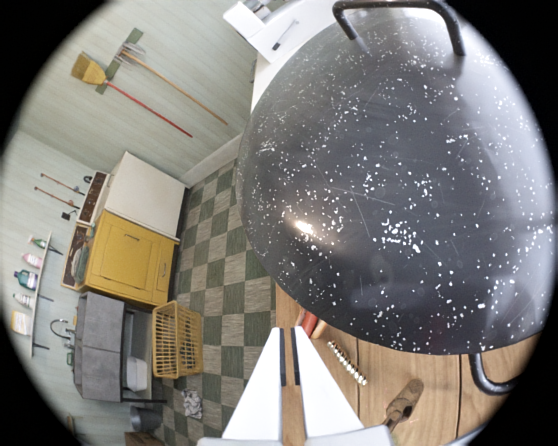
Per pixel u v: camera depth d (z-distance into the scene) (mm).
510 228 67
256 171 184
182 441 1564
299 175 149
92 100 1590
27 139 1658
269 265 165
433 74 95
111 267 1798
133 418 1776
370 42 131
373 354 309
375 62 122
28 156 1679
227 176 2411
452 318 82
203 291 2029
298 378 80
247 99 1841
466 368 216
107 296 1932
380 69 118
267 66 857
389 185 107
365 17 160
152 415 1797
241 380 1471
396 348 100
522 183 65
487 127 76
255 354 1485
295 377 80
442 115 92
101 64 1300
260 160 184
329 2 624
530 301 59
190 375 1785
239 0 1066
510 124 68
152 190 2360
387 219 106
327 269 126
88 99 1566
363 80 126
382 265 104
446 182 89
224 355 1640
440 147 92
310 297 136
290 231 146
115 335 1717
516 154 67
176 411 1739
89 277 1618
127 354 2213
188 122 2018
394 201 105
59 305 1758
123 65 1373
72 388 1523
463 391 205
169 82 1549
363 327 112
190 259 2319
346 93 134
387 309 103
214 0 1046
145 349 2013
